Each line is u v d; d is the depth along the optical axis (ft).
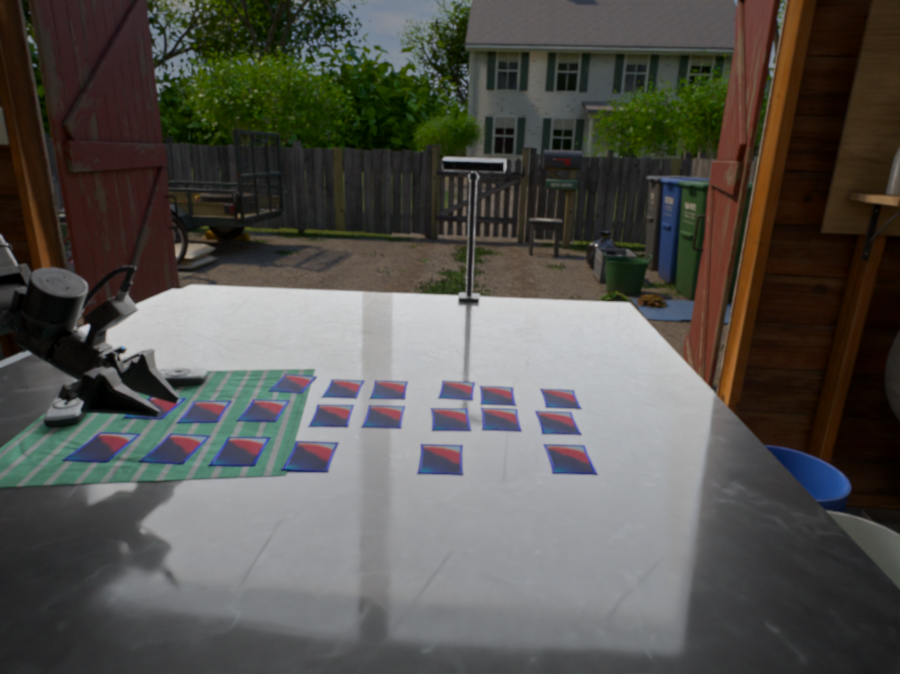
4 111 6.224
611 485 2.437
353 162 27.167
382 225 27.972
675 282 19.182
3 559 1.896
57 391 3.188
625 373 3.721
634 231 27.045
